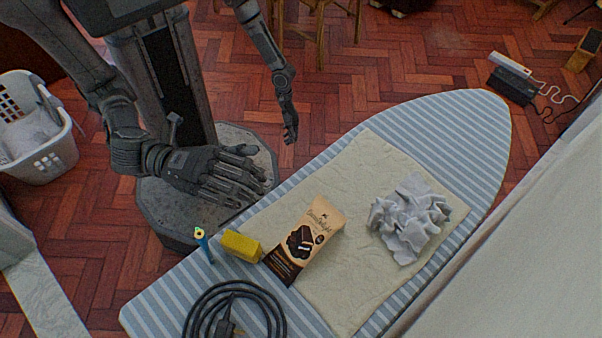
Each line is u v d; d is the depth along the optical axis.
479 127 0.979
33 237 1.702
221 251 0.790
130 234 1.735
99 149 1.971
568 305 0.170
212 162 0.663
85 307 1.565
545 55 2.435
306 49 2.405
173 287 0.749
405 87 2.257
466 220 0.841
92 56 0.865
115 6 0.746
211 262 0.759
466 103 1.021
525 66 2.379
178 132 1.410
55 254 1.677
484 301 0.334
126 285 1.616
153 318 0.718
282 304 0.738
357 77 2.289
